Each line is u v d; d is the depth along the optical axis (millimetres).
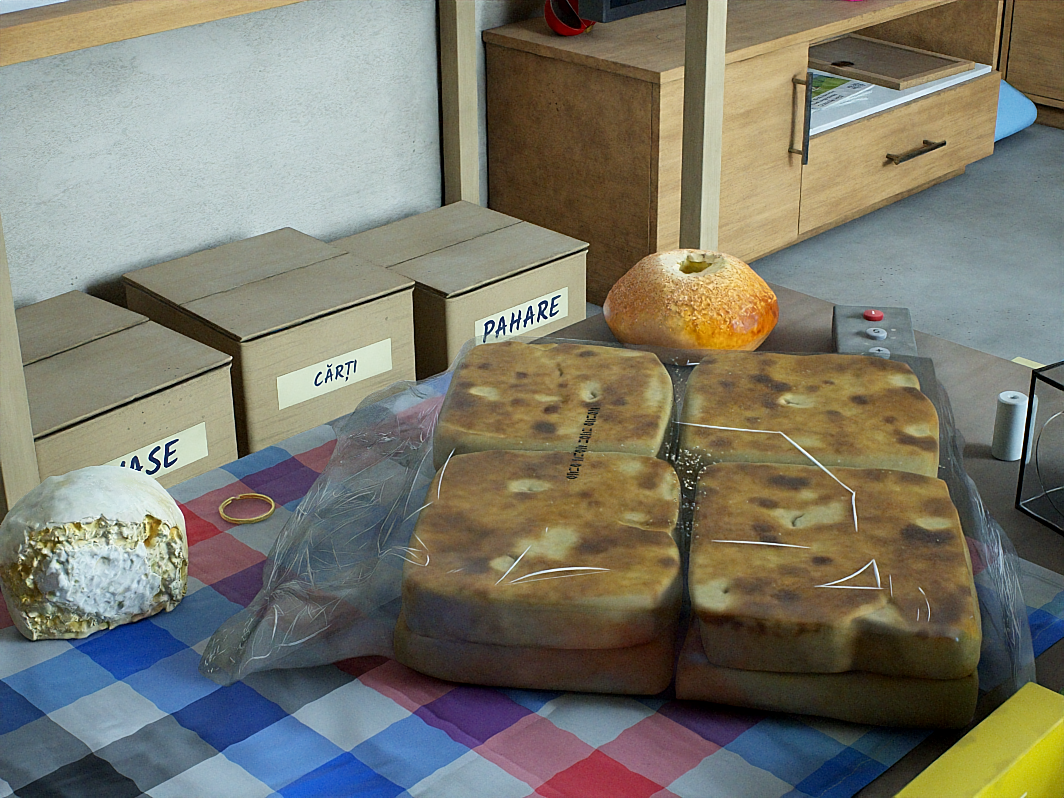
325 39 2817
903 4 3238
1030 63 3999
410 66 2967
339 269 2568
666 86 2824
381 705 721
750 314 1014
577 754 691
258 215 2828
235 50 2696
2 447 1897
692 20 2571
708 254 1053
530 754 691
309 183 2885
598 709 717
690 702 722
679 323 1006
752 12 3167
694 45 2583
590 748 694
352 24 2848
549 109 3011
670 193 2916
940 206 3548
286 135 2819
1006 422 907
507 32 3040
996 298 3101
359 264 2586
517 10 3110
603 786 673
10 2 1778
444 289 2600
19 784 674
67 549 745
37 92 2470
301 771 682
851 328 1021
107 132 2574
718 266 1030
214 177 2741
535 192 3103
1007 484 893
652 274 1030
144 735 703
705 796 666
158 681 738
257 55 2729
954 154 3552
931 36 3674
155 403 2212
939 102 3448
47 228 2550
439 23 2985
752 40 2979
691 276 1025
